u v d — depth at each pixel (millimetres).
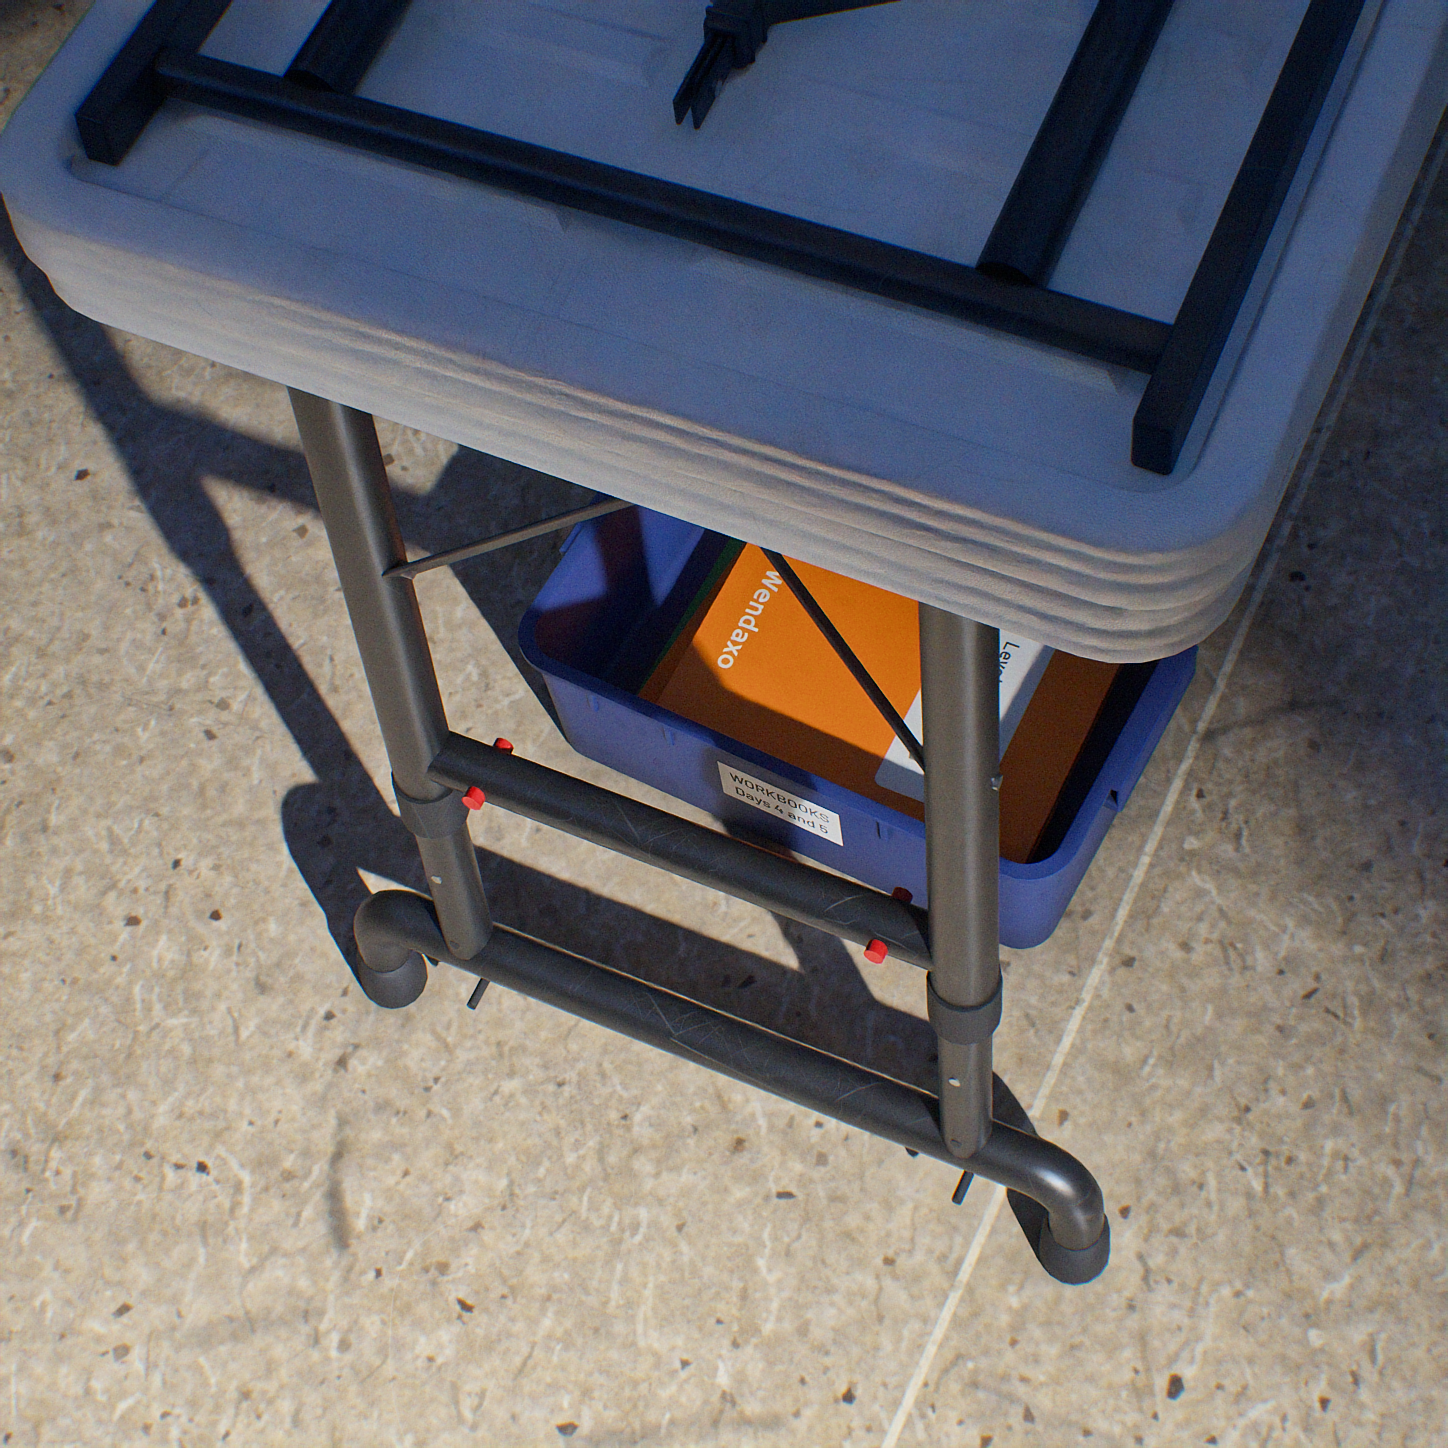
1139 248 1338
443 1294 1933
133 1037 2052
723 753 1999
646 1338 1906
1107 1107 1968
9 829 2151
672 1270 1930
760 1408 1875
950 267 1305
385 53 1442
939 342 1317
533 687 2182
